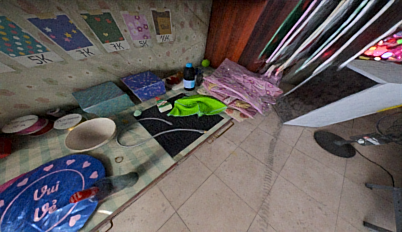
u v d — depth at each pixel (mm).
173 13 389
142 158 297
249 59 524
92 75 374
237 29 455
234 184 890
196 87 542
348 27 226
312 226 733
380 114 1505
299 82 1897
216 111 424
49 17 239
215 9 459
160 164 287
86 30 288
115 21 310
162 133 352
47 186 239
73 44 292
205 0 427
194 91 518
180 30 454
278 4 345
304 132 1264
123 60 401
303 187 887
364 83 722
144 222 727
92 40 309
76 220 205
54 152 302
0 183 250
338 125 1350
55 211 212
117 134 342
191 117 403
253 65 531
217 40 550
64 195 229
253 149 1104
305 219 756
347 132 1279
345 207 806
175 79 547
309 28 282
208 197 827
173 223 727
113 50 359
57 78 323
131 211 763
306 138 1209
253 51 487
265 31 412
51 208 214
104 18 292
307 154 1081
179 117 400
